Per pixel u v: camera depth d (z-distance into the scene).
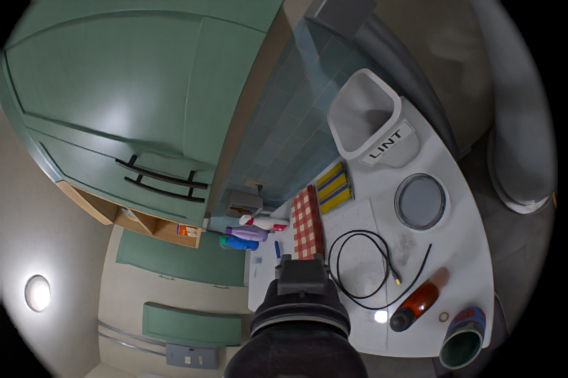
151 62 0.131
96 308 0.814
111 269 1.258
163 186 0.364
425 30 0.202
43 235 0.356
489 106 0.250
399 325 0.098
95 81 0.126
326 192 0.601
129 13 0.073
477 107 0.305
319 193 0.638
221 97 0.173
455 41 0.163
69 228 0.686
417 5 0.148
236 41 0.120
